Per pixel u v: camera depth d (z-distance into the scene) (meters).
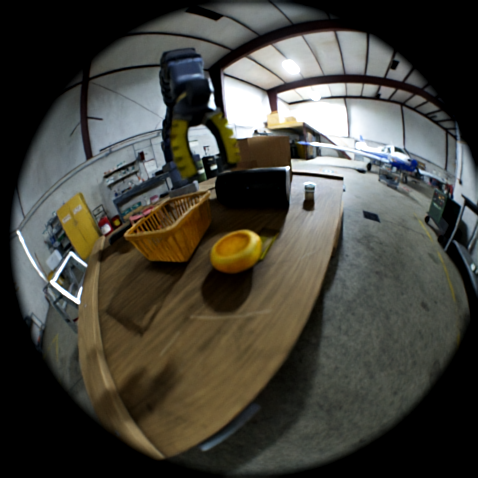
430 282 0.439
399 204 1.682
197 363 0.096
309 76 4.200
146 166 3.201
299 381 0.422
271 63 3.205
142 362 0.086
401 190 2.391
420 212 1.315
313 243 0.218
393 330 0.413
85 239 1.879
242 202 0.379
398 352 0.275
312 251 0.204
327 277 0.938
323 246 0.208
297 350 0.577
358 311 0.644
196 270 0.210
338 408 0.202
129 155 2.601
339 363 0.433
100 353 0.066
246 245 0.175
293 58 2.544
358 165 6.300
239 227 0.297
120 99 1.543
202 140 4.447
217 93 4.129
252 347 0.109
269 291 0.162
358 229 1.322
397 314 0.477
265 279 0.178
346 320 0.630
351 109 6.557
